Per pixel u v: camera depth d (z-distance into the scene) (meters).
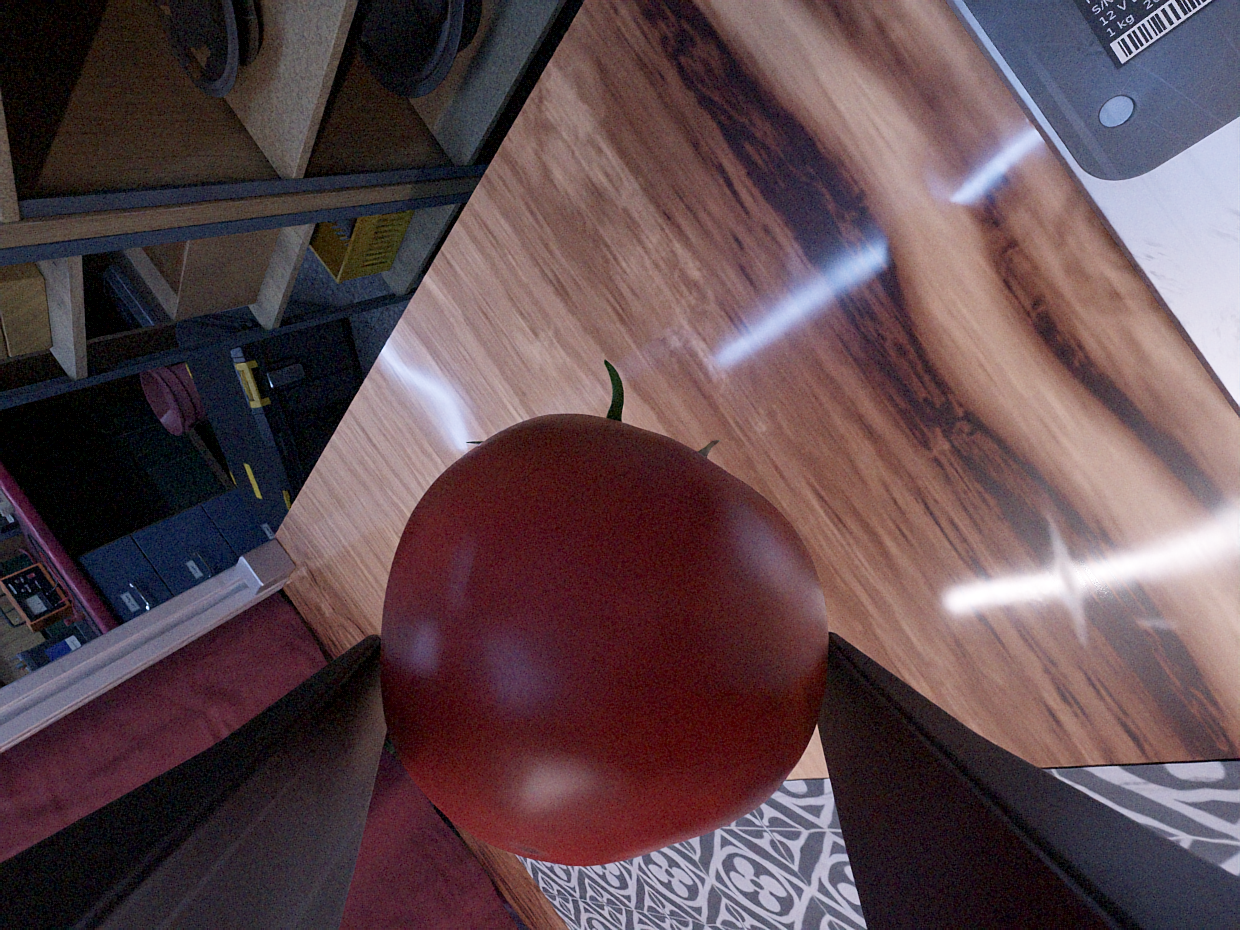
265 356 1.701
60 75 0.823
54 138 0.785
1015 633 0.209
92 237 0.803
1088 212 0.153
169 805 0.051
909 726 0.063
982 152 0.160
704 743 0.059
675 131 0.204
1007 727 0.226
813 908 0.342
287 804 0.061
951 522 0.206
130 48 0.903
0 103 0.596
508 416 0.317
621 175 0.222
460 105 1.152
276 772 0.059
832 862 0.315
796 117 0.182
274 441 1.773
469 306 0.299
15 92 0.779
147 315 2.575
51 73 0.817
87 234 0.792
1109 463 0.173
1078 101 0.132
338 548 0.520
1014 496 0.191
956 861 0.055
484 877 0.658
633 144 0.215
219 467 2.856
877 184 0.177
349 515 0.480
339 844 0.072
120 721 0.545
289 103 0.872
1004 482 0.191
